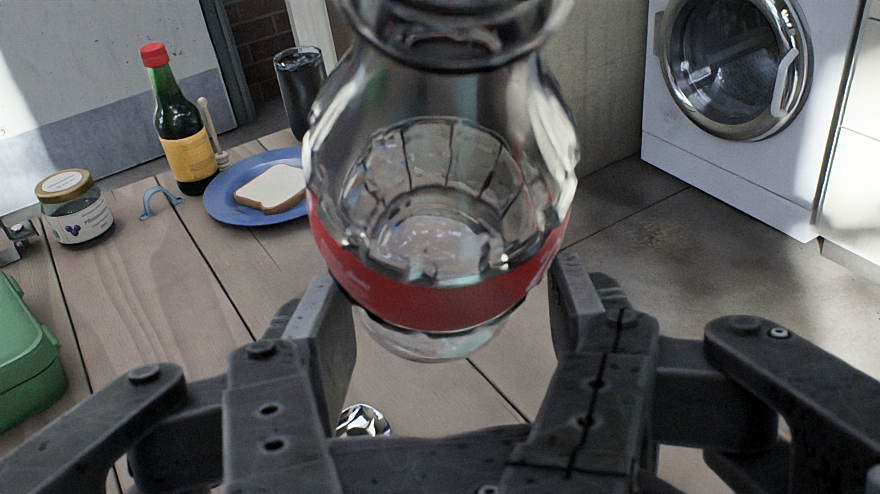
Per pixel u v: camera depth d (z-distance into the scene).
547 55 1.985
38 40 2.313
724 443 0.117
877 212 1.593
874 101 1.498
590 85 2.122
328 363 0.141
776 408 0.102
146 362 0.718
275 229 0.884
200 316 0.766
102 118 2.528
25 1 2.247
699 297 1.792
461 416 0.620
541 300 0.727
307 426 0.092
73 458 0.100
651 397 0.106
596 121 2.205
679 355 0.121
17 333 0.657
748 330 0.114
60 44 2.354
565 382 0.096
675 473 0.552
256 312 0.762
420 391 0.648
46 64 2.356
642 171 2.279
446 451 0.094
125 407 0.112
